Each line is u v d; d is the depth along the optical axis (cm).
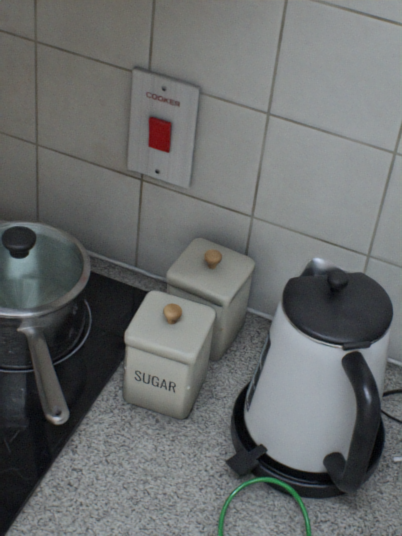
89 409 122.2
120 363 128.6
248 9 112.6
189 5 115.1
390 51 109.1
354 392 103.0
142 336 116.7
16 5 124.1
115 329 132.1
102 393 124.6
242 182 126.5
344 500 116.4
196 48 118.0
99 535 109.6
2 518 109.3
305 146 120.0
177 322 119.0
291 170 122.7
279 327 109.2
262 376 113.7
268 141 121.6
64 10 121.9
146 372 119.2
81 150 133.5
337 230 125.2
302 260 130.0
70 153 134.5
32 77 129.6
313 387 108.3
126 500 113.3
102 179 135.0
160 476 116.2
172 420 122.5
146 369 118.9
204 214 131.8
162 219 135.0
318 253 128.4
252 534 111.7
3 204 144.7
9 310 118.6
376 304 108.8
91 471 115.8
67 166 136.0
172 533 110.8
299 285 109.8
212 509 113.6
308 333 105.4
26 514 110.6
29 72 129.3
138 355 117.9
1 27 126.9
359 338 105.1
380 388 112.6
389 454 122.1
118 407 123.2
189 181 128.8
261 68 116.3
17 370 125.1
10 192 142.8
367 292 109.9
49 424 119.4
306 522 112.3
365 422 101.9
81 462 116.5
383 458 121.5
